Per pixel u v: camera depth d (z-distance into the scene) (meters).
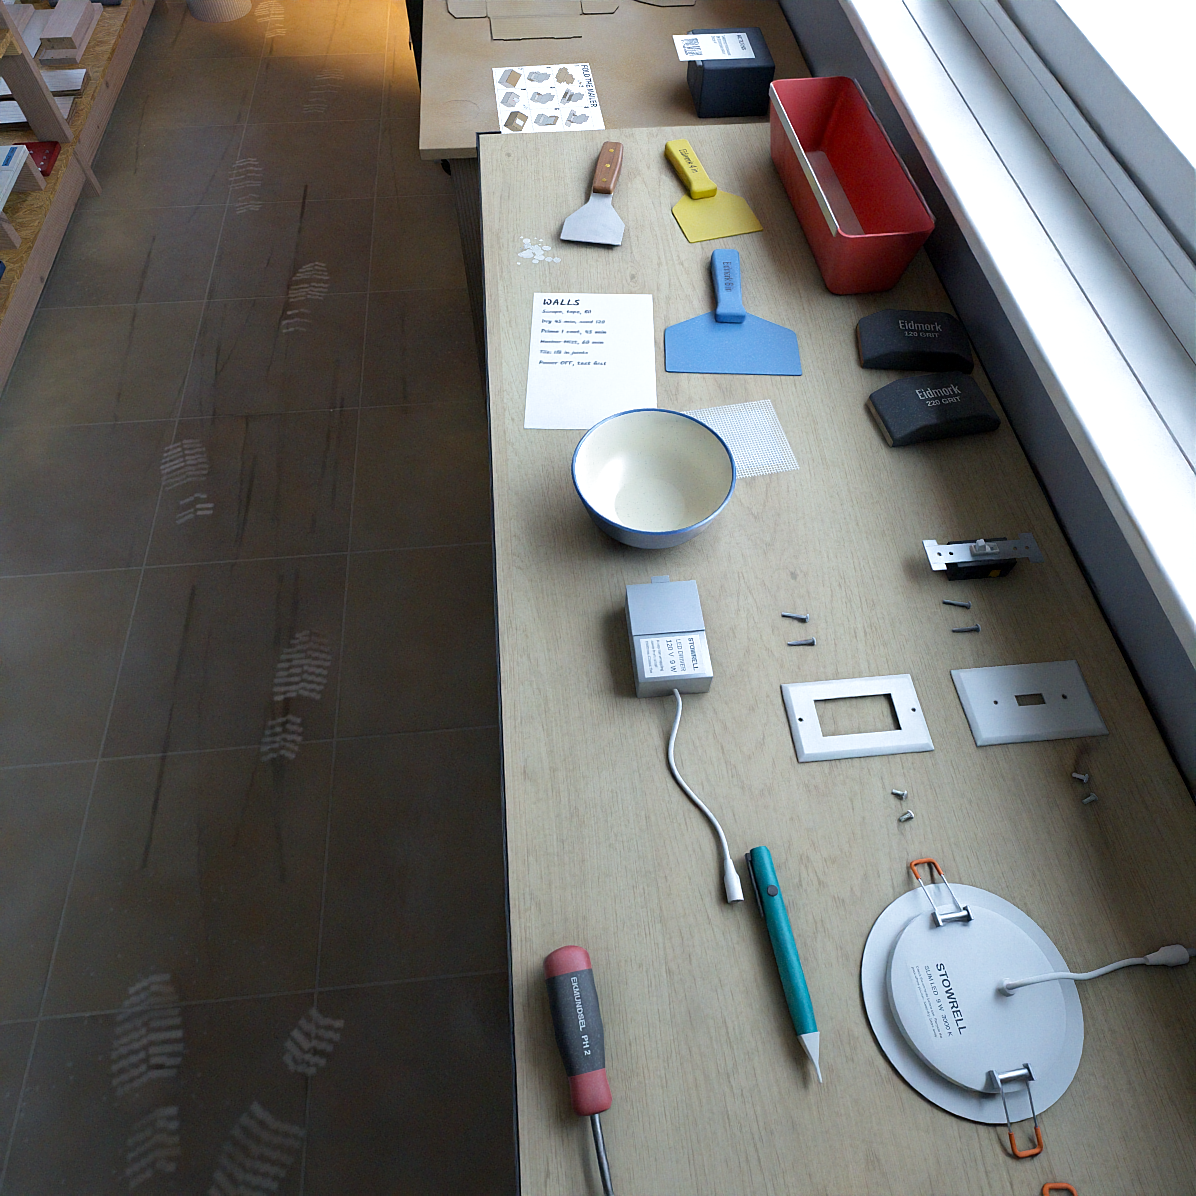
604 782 0.658
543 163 1.111
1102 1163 0.529
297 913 1.470
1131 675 0.715
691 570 0.766
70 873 1.501
